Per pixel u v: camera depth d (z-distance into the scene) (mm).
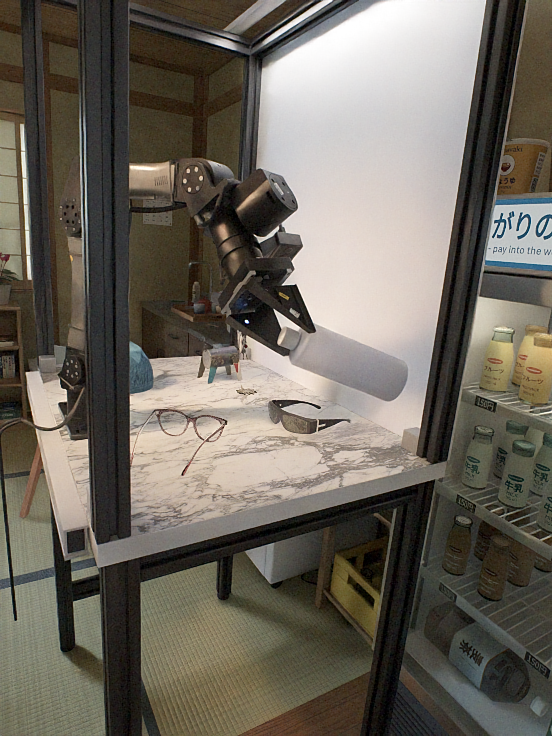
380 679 964
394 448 884
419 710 1103
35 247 1143
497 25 664
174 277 3538
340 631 1614
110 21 429
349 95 1004
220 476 730
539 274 780
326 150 1086
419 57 837
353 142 1004
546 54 1263
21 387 2951
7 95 2759
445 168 807
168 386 1154
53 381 1126
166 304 3337
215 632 1572
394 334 940
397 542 896
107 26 429
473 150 719
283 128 1235
